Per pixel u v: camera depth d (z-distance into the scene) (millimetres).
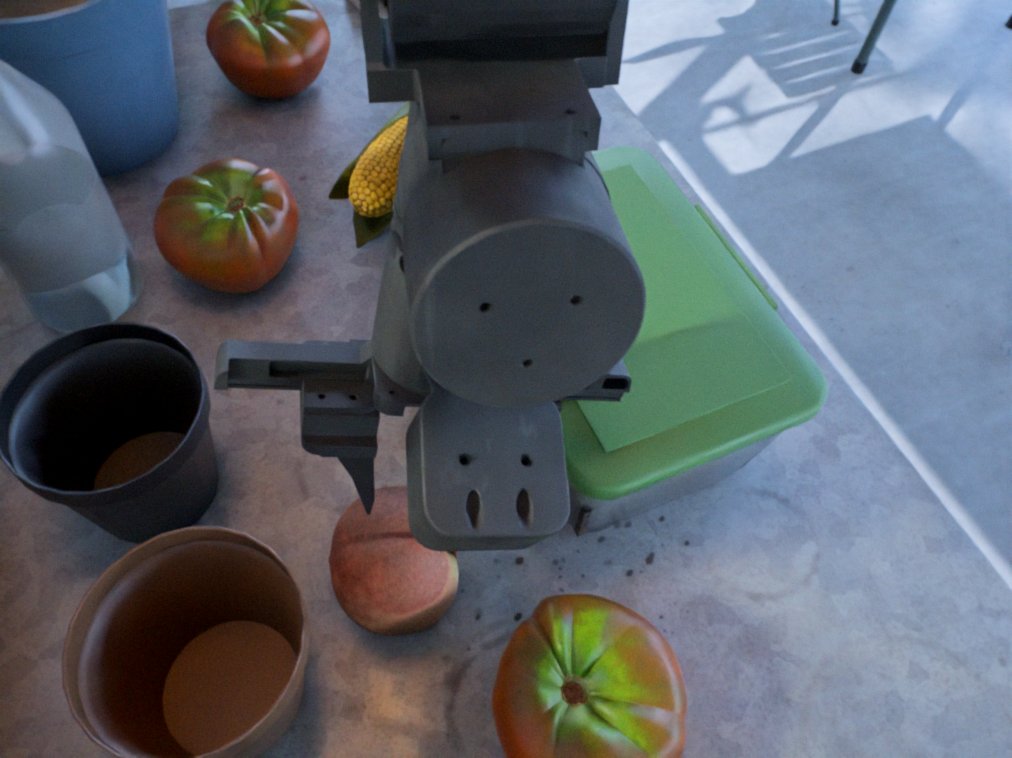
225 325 542
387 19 253
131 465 482
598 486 383
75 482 454
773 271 1766
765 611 453
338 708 417
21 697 414
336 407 310
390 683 424
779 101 2073
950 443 1552
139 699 388
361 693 421
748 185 1905
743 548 472
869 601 458
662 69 2123
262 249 519
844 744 417
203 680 419
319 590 449
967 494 1495
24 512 467
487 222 192
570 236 194
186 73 678
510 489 252
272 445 496
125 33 518
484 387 225
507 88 221
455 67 230
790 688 431
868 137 2012
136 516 418
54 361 429
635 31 2206
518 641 387
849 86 2116
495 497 249
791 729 420
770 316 441
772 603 455
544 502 253
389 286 292
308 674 425
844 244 1817
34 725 407
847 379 1622
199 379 428
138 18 520
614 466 388
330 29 717
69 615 437
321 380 318
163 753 363
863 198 1897
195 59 688
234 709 412
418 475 251
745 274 457
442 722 415
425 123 212
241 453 492
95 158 589
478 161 211
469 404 257
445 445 250
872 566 469
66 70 517
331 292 561
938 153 1991
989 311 1730
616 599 453
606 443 393
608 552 468
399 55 235
